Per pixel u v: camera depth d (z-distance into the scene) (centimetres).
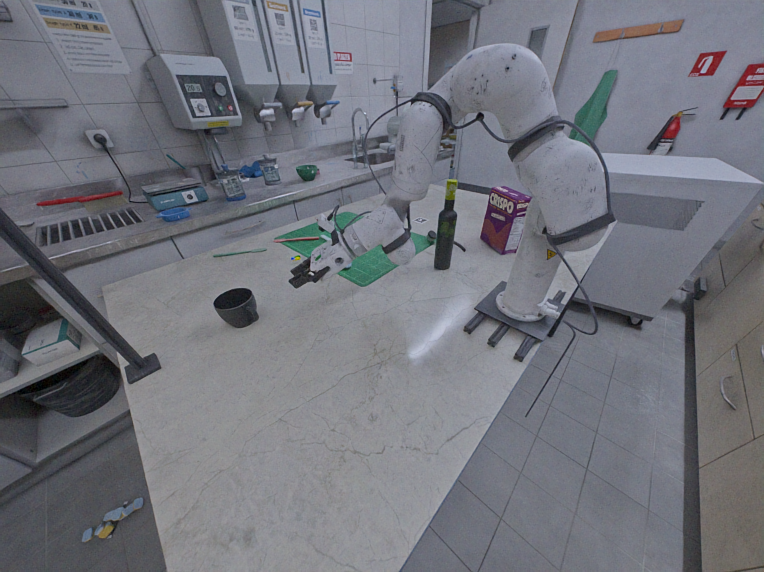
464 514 97.7
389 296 80.1
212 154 144.3
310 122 189.9
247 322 70.0
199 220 109.2
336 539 36.1
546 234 48.0
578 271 87.8
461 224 123.2
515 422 124.5
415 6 216.7
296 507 39.1
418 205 146.9
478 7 275.0
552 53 251.1
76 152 118.0
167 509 39.4
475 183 362.3
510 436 119.5
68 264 86.8
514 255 97.9
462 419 48.9
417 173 51.0
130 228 101.1
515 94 39.3
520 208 87.5
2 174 106.5
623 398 132.4
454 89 41.6
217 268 97.2
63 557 91.8
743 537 71.2
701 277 175.6
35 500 105.6
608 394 134.4
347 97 203.3
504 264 93.0
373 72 211.3
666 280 146.9
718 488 86.0
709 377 119.1
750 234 148.9
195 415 51.2
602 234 45.3
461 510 98.7
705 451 99.2
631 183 133.4
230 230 122.0
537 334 62.0
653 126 243.7
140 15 115.0
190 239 111.6
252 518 38.2
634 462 109.6
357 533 36.5
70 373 125.7
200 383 57.1
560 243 46.5
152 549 92.7
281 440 46.9
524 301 64.1
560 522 95.1
